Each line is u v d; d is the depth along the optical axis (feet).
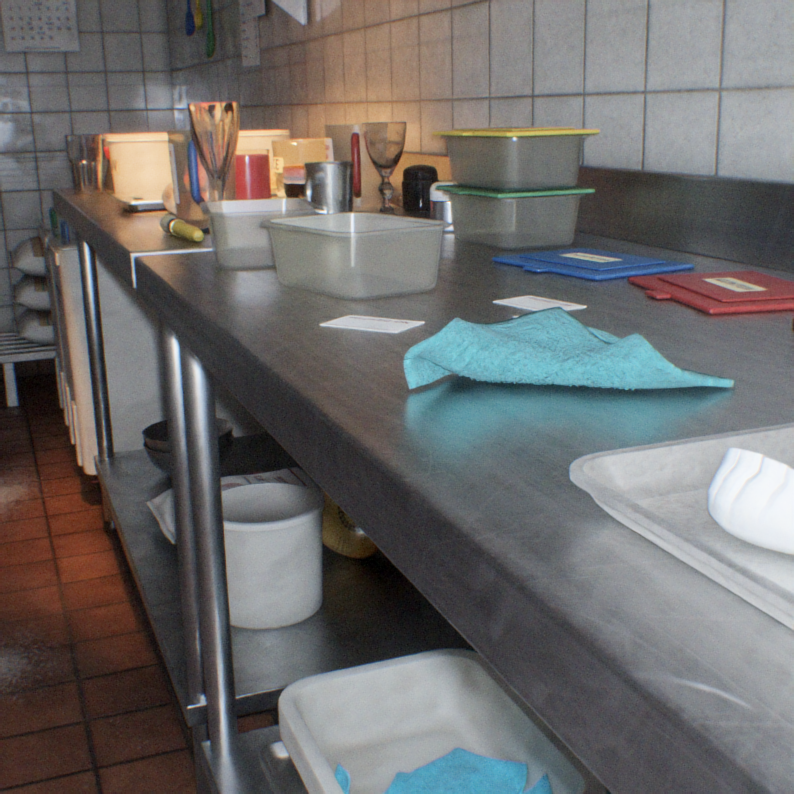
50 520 9.639
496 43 5.714
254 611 6.065
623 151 4.712
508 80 5.635
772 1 3.749
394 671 4.844
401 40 6.938
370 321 2.991
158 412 9.739
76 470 10.976
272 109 10.067
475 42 5.945
